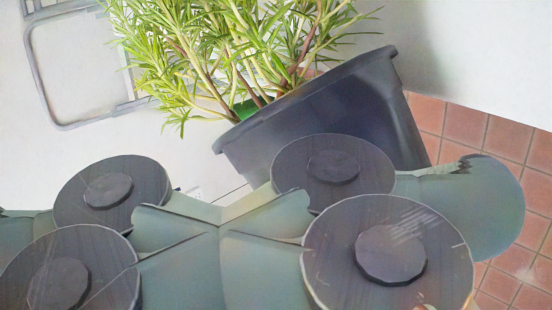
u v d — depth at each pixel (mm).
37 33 1032
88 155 1321
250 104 1439
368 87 176
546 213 941
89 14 1144
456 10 196
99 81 1262
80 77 1202
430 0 206
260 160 187
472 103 213
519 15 167
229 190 1949
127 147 1440
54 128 1171
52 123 1157
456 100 222
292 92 165
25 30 987
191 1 192
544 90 173
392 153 181
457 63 210
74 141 1261
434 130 1168
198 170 1754
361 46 262
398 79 195
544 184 920
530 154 928
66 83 1170
